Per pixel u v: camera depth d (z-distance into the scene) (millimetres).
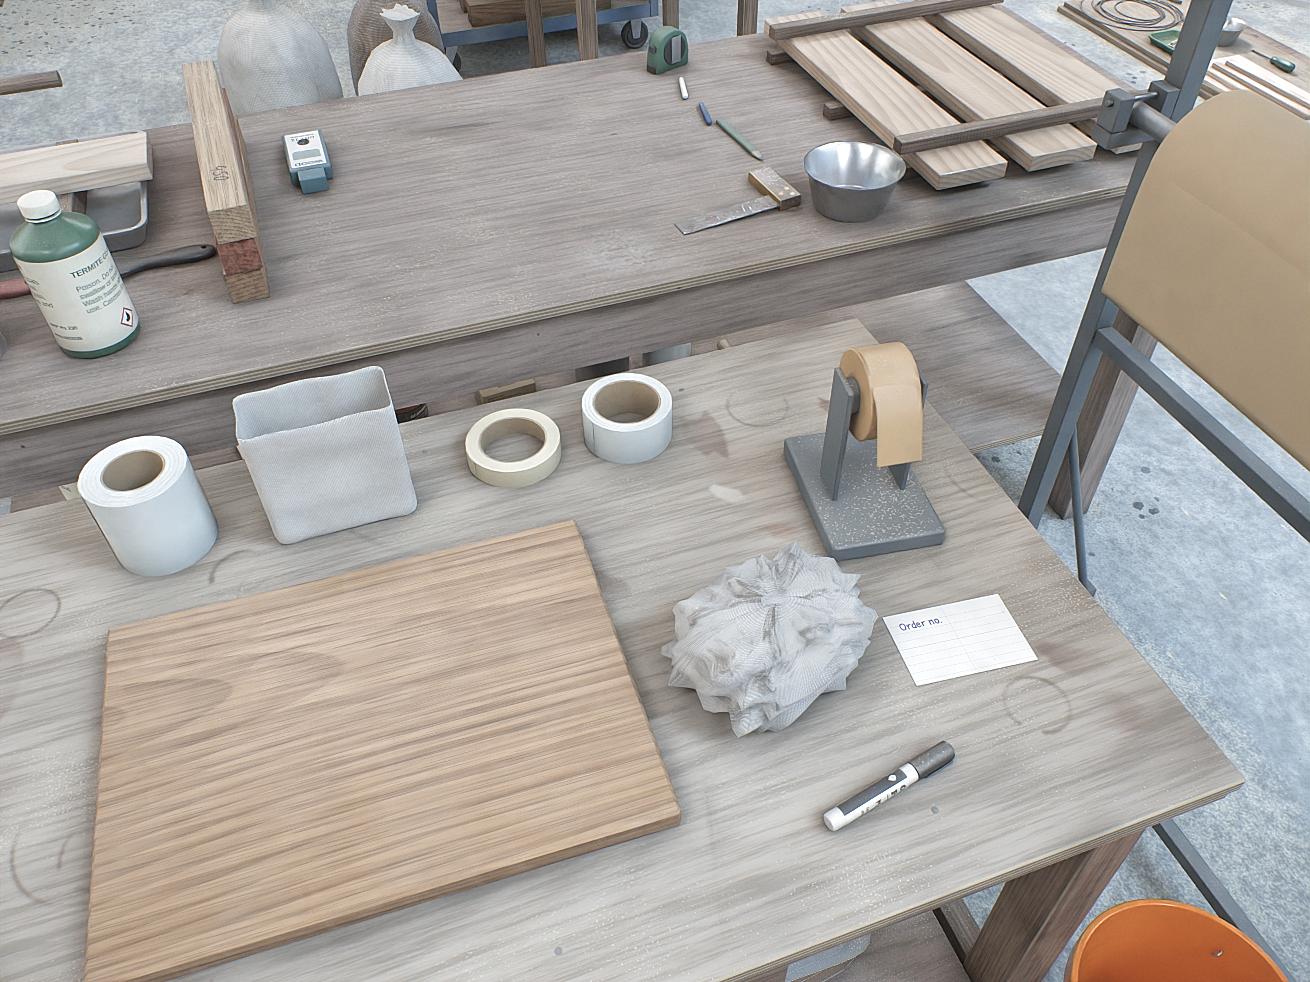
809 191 1505
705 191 1508
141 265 1368
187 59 3759
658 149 1600
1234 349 1051
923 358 2127
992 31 1796
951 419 1993
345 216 1471
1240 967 1260
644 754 865
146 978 751
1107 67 3620
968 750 892
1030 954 1137
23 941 787
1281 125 1018
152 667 933
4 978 768
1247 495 2147
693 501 1107
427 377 1336
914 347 2153
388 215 1471
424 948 780
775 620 876
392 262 1386
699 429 1188
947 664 954
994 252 1529
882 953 1309
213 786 849
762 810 855
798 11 4011
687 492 1117
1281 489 1202
